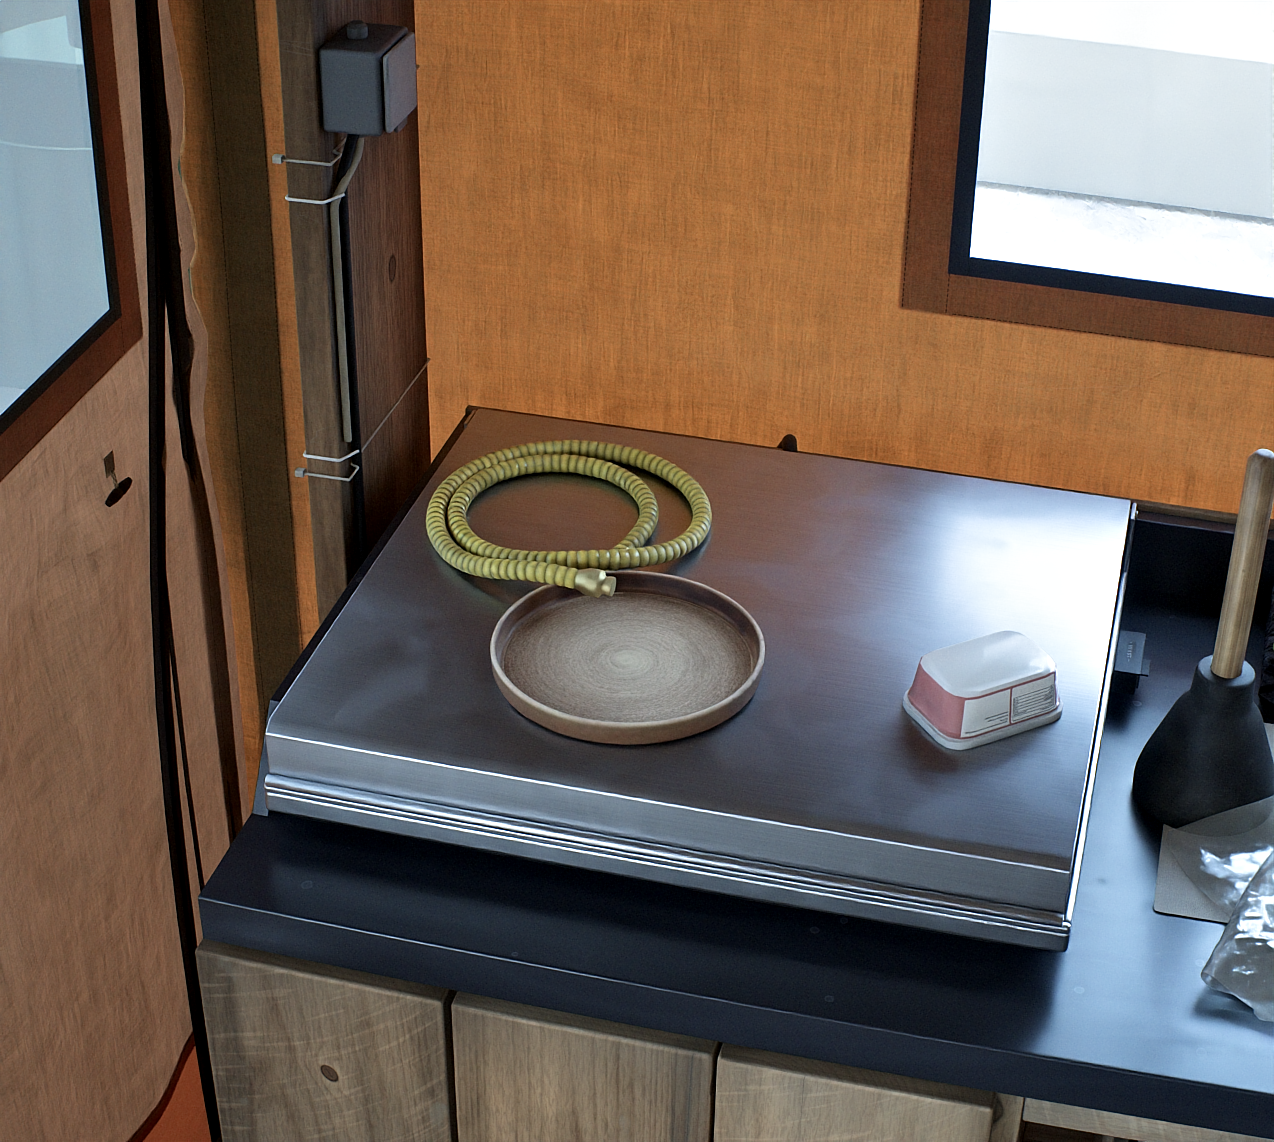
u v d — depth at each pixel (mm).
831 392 2063
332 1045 1653
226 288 2178
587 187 2027
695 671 1667
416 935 1586
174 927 2387
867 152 1937
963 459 2075
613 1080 1596
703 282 2044
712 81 1942
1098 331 1969
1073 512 1877
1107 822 1699
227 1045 1685
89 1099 2234
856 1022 1518
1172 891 1631
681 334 2074
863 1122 1556
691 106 1955
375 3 1795
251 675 2426
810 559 1810
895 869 1537
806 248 2000
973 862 1517
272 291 2162
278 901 1613
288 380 2209
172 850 2323
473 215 2073
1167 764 1683
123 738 2169
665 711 1625
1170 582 1958
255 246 2142
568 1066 1601
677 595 1749
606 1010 1569
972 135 1902
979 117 1892
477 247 2089
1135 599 1957
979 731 1600
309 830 1681
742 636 1706
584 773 1575
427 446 2104
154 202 2054
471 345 2141
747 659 1681
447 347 2147
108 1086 2276
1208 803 1669
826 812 1541
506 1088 1629
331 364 1831
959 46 1867
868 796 1557
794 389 2075
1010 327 1989
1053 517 1869
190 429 2221
